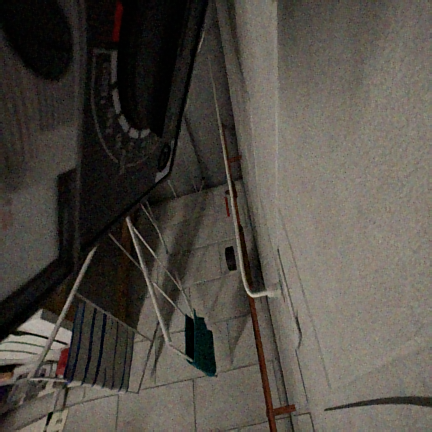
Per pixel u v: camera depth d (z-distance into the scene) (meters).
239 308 1.318
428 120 0.064
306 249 0.224
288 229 0.296
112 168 0.075
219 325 1.297
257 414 1.083
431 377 0.087
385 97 0.078
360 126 0.096
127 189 0.089
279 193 0.313
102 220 0.080
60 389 1.240
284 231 0.328
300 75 0.155
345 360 0.168
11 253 0.051
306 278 0.247
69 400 1.263
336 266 0.154
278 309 0.695
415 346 0.089
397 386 0.109
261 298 1.324
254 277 1.383
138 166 0.091
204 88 1.264
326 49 0.112
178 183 1.698
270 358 1.183
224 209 1.653
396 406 0.109
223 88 1.279
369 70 0.083
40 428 1.235
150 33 0.061
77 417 1.219
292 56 0.163
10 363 1.062
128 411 1.186
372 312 0.115
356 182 0.108
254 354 1.201
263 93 0.298
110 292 1.518
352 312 0.140
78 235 0.064
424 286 0.076
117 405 1.208
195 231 1.611
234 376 1.173
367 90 0.087
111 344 0.992
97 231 0.079
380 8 0.075
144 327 1.372
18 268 0.054
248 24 0.310
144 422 1.150
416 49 0.065
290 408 0.731
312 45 0.127
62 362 1.034
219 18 0.943
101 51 0.053
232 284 1.389
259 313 1.286
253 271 1.401
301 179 0.197
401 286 0.088
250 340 1.234
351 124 0.103
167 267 1.523
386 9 0.073
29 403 1.303
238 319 1.292
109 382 0.928
